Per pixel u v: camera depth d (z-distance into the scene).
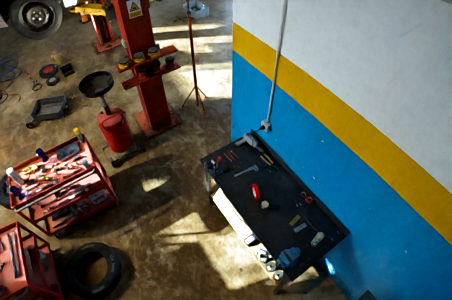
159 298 2.490
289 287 2.561
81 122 3.995
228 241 2.878
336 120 1.655
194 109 4.148
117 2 2.429
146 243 2.850
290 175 2.399
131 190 3.264
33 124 3.872
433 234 1.317
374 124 1.406
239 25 2.085
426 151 1.182
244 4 1.904
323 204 2.161
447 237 1.242
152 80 3.294
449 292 1.353
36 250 2.306
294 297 2.496
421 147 1.199
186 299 2.492
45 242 2.591
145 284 2.572
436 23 0.903
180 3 6.675
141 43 2.870
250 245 2.596
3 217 2.963
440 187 1.182
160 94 3.517
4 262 1.999
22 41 5.786
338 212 2.045
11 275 1.936
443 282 1.366
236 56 2.342
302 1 1.444
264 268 2.451
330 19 1.344
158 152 3.634
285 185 2.335
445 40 0.903
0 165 3.466
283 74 1.908
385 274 1.818
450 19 0.855
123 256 2.748
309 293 2.515
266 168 2.432
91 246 2.632
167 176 3.397
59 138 3.791
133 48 2.853
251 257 2.766
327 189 2.049
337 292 2.507
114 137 3.194
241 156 2.531
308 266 1.895
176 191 3.264
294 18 1.562
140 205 3.139
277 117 2.225
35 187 2.370
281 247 1.993
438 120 1.067
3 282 1.897
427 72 1.023
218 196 2.808
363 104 1.416
